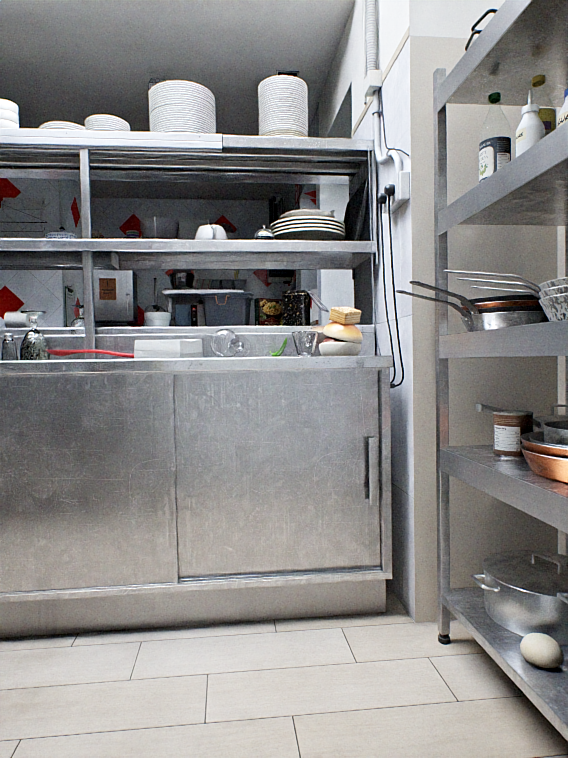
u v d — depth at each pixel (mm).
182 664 1507
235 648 1587
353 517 1749
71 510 1631
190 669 1482
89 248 1904
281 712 1294
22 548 1619
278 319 2255
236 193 4967
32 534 1621
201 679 1434
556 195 1315
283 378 1712
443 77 1541
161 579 1665
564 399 1719
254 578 1691
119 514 1647
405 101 1718
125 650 1586
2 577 1615
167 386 1651
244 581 1688
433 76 1563
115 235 5051
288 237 2106
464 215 1381
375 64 1975
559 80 1451
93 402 1629
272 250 1972
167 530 1663
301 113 2172
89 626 1699
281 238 2132
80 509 1634
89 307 1913
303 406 1721
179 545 1692
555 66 1381
